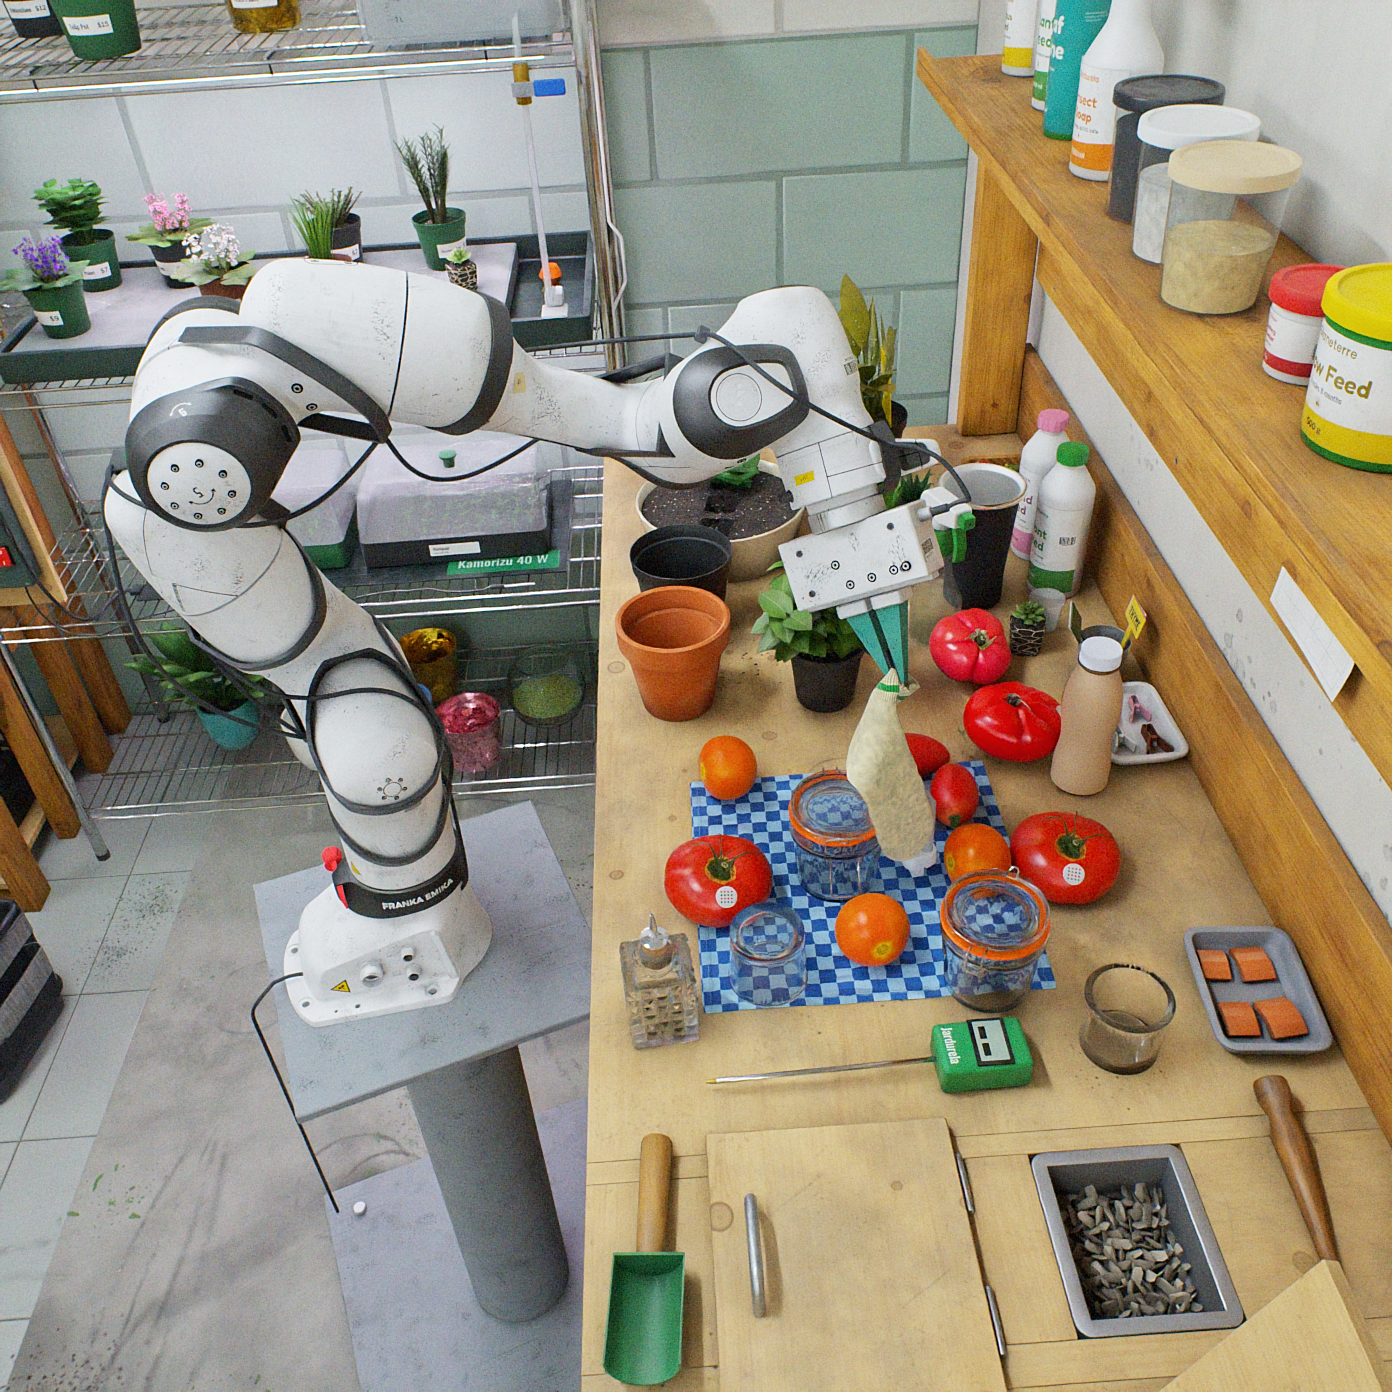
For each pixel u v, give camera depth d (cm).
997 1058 107.2
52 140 220.2
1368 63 99.5
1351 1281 94.8
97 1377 180.6
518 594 226.5
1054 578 162.7
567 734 286.0
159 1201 201.5
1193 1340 92.1
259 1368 180.5
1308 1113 105.7
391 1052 129.4
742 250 237.8
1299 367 89.3
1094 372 169.0
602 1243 100.0
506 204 230.6
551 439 108.3
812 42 216.3
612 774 142.8
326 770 111.0
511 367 98.1
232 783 278.7
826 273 241.2
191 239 195.2
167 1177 204.7
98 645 283.7
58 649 265.6
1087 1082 109.1
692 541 162.7
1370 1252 96.4
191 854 262.1
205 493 89.1
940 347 251.7
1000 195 177.4
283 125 220.4
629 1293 96.0
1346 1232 97.7
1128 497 159.4
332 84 216.8
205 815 271.1
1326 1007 112.0
